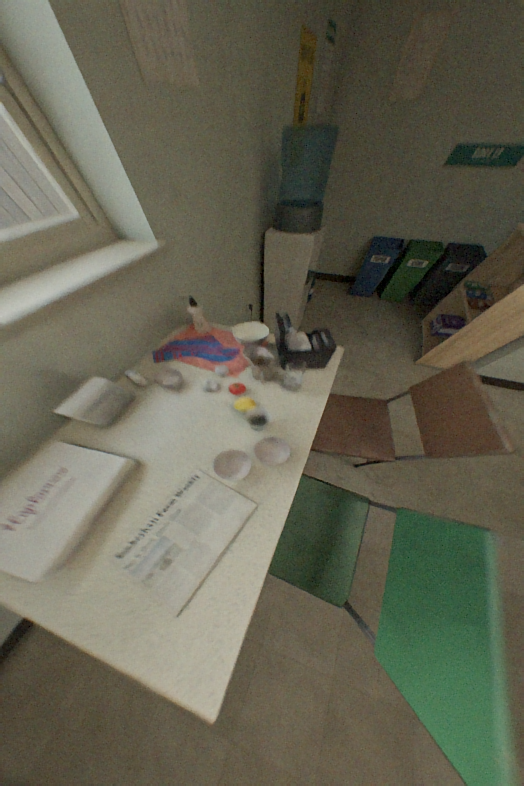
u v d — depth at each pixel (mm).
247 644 794
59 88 394
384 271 1996
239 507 457
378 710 704
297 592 880
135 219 590
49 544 377
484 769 231
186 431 574
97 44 373
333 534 631
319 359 652
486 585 313
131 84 436
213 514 449
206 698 310
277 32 723
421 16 1074
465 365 589
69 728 687
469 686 273
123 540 427
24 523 397
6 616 706
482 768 232
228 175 793
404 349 1791
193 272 839
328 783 627
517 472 1170
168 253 693
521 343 1218
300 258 1202
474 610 309
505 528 1012
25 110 415
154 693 727
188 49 500
